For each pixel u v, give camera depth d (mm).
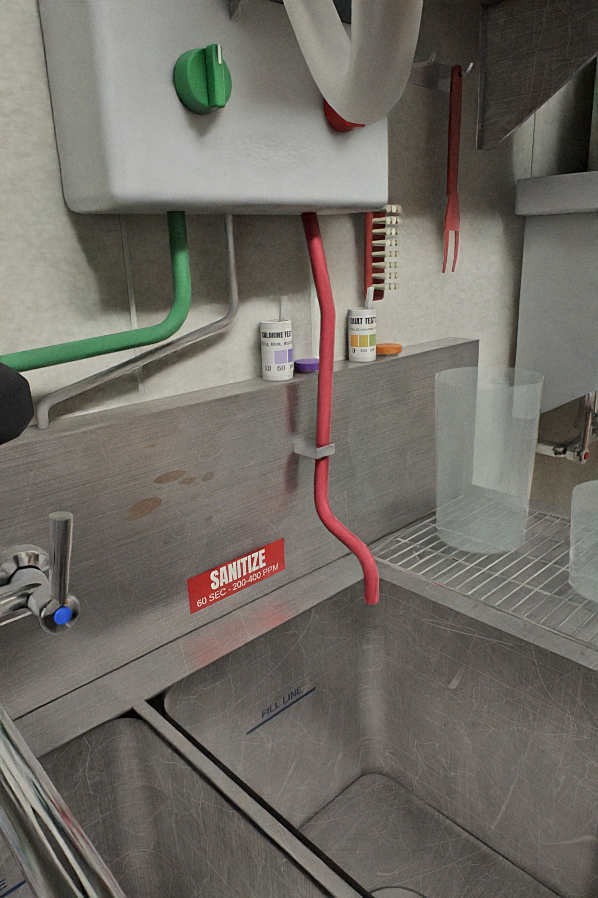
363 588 741
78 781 523
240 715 642
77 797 525
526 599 693
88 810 536
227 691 622
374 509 829
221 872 487
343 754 785
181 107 484
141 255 585
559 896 655
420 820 753
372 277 766
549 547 807
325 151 592
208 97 478
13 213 503
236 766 653
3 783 224
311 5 188
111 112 450
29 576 490
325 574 758
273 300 704
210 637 644
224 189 525
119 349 534
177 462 601
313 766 746
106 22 434
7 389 194
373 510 828
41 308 533
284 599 708
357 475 791
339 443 755
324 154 591
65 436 520
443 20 805
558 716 610
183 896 559
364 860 707
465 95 865
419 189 838
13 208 502
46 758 498
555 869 656
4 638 518
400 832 739
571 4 783
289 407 687
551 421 1251
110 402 593
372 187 644
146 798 557
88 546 554
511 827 686
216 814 468
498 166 953
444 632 691
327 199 606
